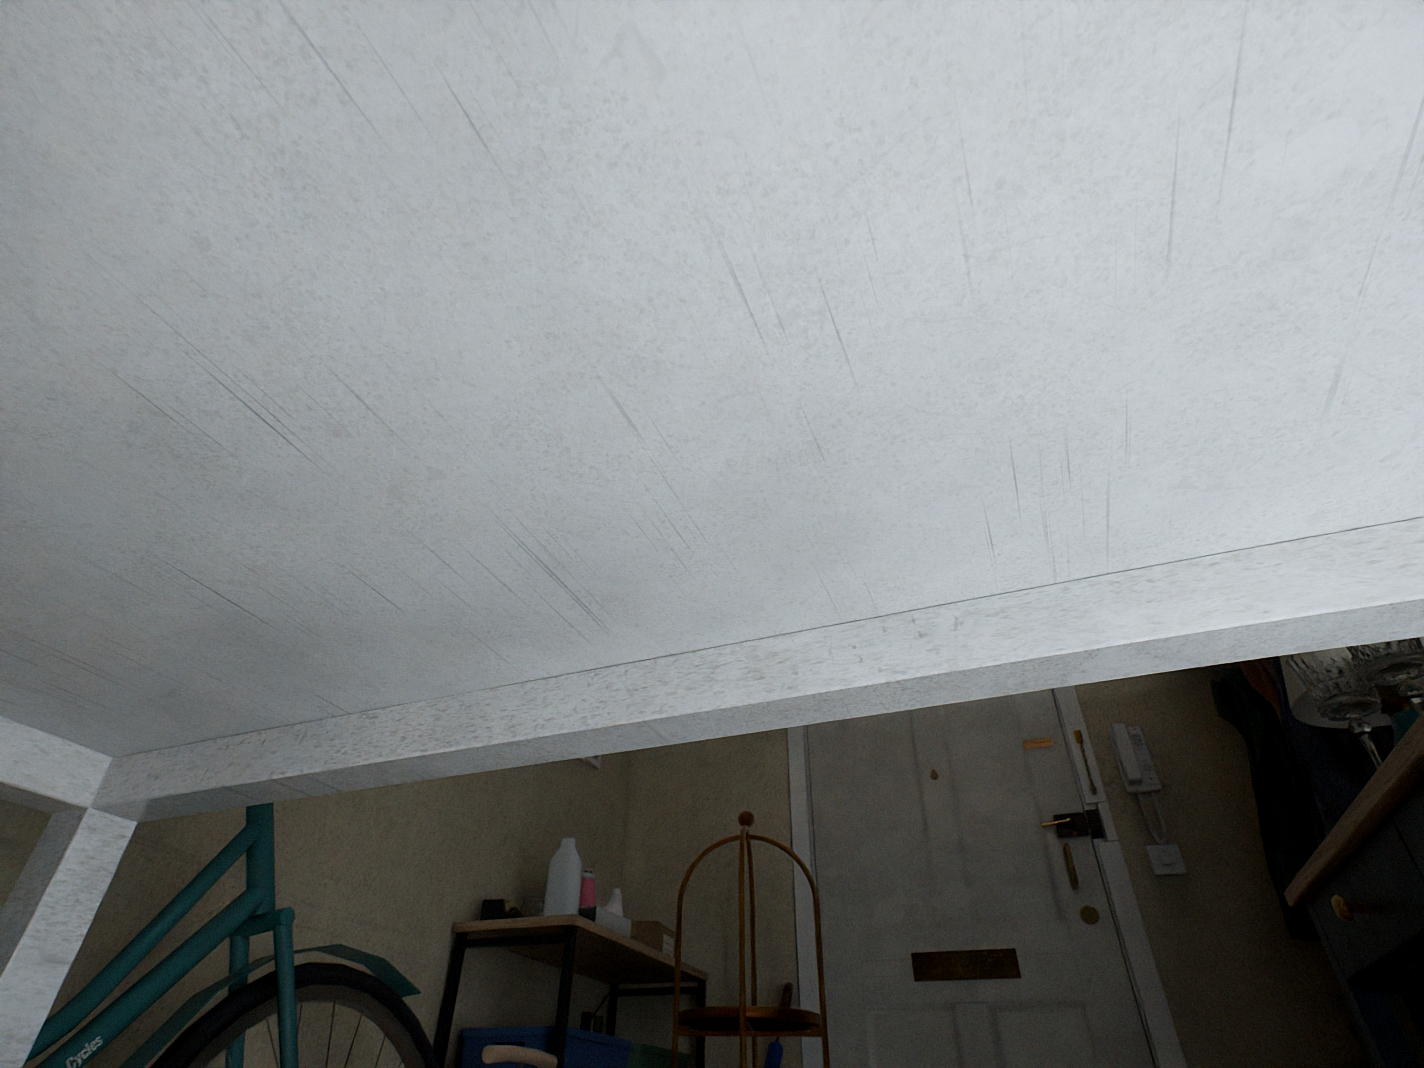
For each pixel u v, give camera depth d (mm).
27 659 615
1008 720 2804
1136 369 367
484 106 278
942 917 2518
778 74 268
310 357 369
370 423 403
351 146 290
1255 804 2389
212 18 258
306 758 675
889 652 524
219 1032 1022
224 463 430
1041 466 420
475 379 378
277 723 706
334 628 570
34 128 289
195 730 721
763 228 313
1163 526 459
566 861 2100
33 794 716
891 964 2495
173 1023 988
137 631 578
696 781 3087
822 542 477
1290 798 2177
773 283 333
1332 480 425
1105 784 2562
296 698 664
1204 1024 2153
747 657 563
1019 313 343
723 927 2740
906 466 422
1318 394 377
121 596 540
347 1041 1694
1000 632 502
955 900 2532
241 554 498
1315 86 270
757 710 552
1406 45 260
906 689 522
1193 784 2475
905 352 361
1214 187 297
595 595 528
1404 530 447
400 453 421
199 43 264
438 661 607
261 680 638
